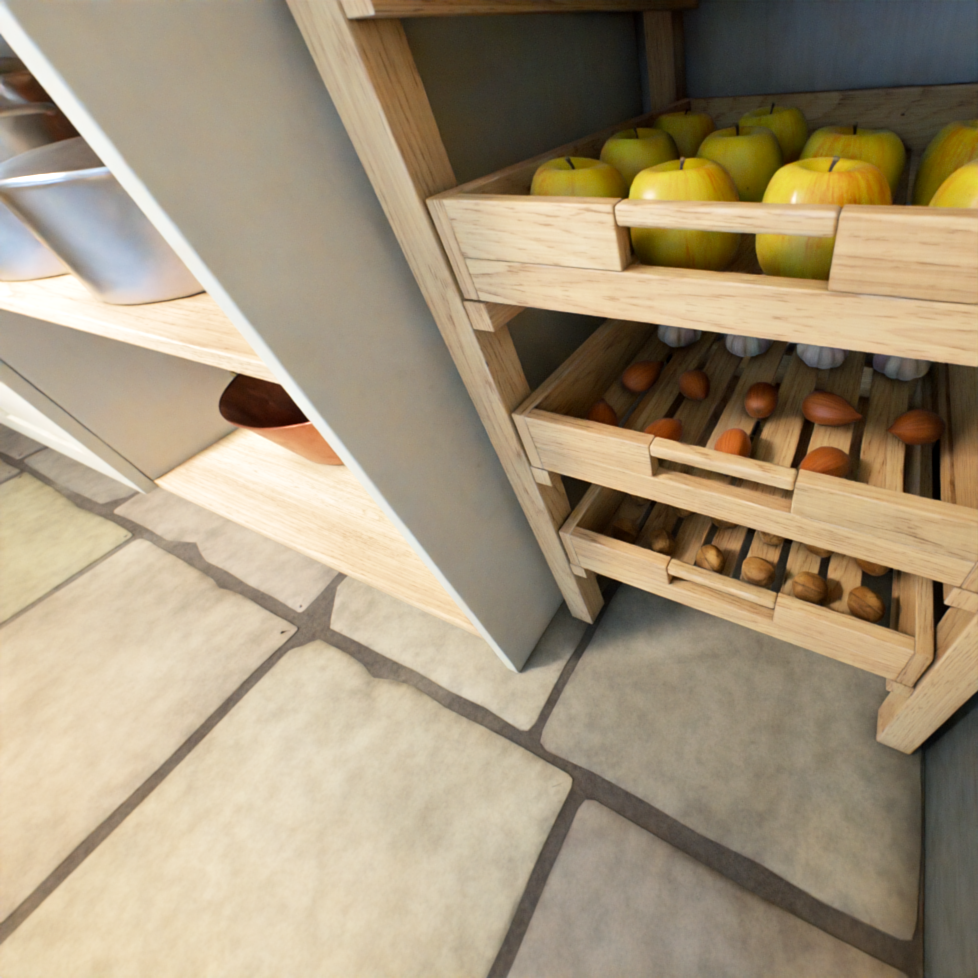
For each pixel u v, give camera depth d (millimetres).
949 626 360
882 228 187
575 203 236
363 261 309
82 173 353
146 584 766
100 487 967
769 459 395
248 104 239
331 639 668
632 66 557
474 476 450
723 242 266
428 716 576
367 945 430
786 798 486
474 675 608
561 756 532
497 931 430
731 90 559
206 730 588
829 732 527
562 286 274
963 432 377
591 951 416
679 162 278
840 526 312
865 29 478
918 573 311
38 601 763
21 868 494
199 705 609
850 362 494
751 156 316
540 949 419
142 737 585
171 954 437
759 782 498
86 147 371
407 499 382
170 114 214
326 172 278
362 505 709
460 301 317
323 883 466
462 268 297
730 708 555
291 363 282
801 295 219
